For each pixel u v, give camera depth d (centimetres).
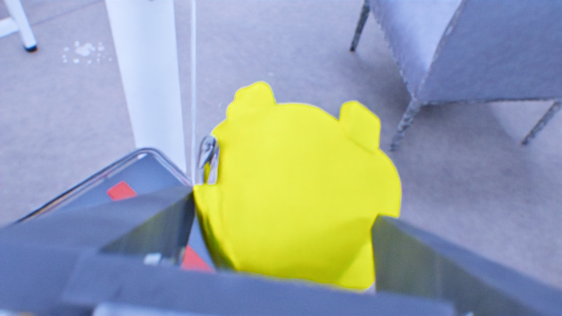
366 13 204.0
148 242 9.4
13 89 175.8
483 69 149.0
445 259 9.9
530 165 187.3
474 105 206.9
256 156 13.6
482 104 208.1
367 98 200.3
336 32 228.9
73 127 168.0
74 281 5.5
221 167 13.9
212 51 206.4
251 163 13.5
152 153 54.3
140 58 77.2
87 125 169.5
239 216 13.5
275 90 195.6
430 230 160.2
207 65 199.9
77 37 199.9
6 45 190.7
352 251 16.1
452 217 165.1
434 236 12.7
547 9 132.8
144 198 11.6
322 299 5.8
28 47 187.5
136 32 72.9
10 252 6.1
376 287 14.8
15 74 180.9
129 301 5.4
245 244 13.6
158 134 93.6
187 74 194.5
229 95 189.8
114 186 52.2
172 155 101.2
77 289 5.4
